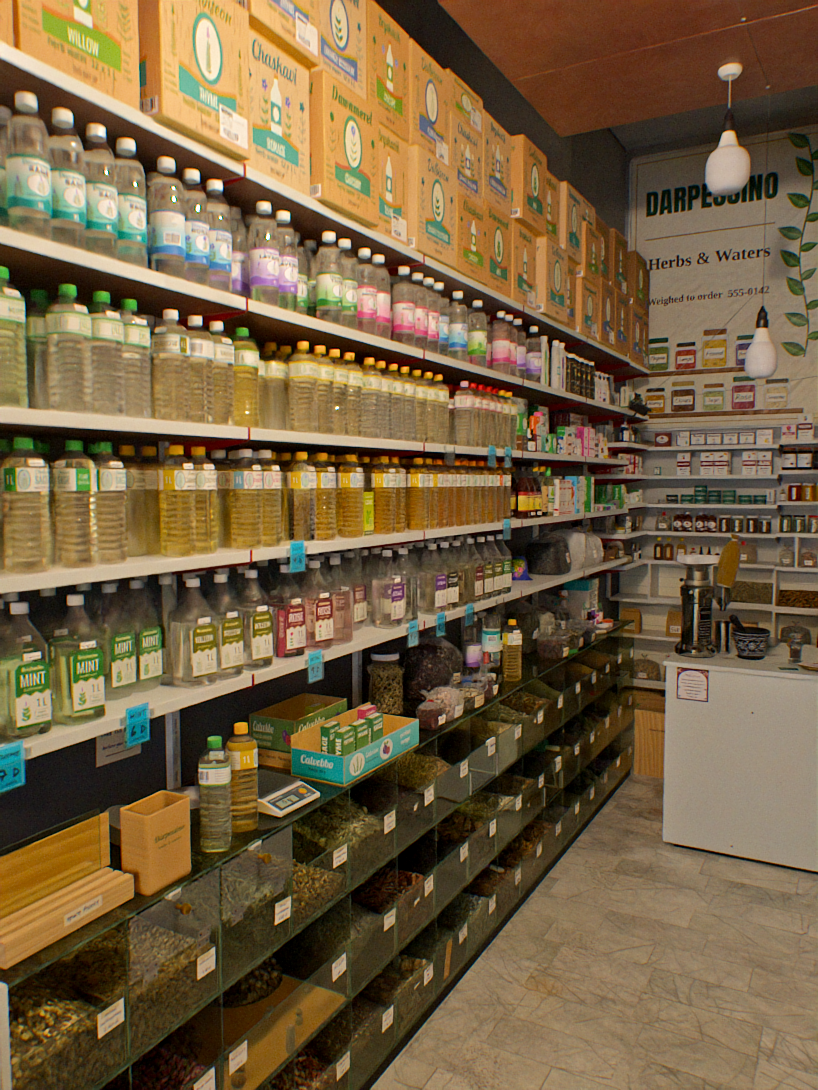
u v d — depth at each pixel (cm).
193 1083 196.2
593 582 527.9
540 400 454.3
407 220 289.1
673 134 607.5
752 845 410.9
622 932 349.0
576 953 333.2
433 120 302.3
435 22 362.2
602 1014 295.3
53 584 166.6
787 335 590.0
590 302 465.8
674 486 634.3
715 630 441.8
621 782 518.0
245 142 207.5
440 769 299.6
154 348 197.8
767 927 352.7
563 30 292.3
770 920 358.3
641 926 353.7
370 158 258.5
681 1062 270.8
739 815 412.9
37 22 161.3
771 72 322.4
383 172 274.4
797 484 570.7
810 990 309.0
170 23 184.7
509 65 316.7
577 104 349.4
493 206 351.4
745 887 387.5
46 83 162.8
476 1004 301.2
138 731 187.1
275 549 228.4
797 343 587.4
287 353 254.3
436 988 296.2
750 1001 302.5
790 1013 295.6
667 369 630.1
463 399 337.9
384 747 259.1
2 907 162.5
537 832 402.8
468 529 337.6
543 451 417.4
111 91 177.0
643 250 633.0
